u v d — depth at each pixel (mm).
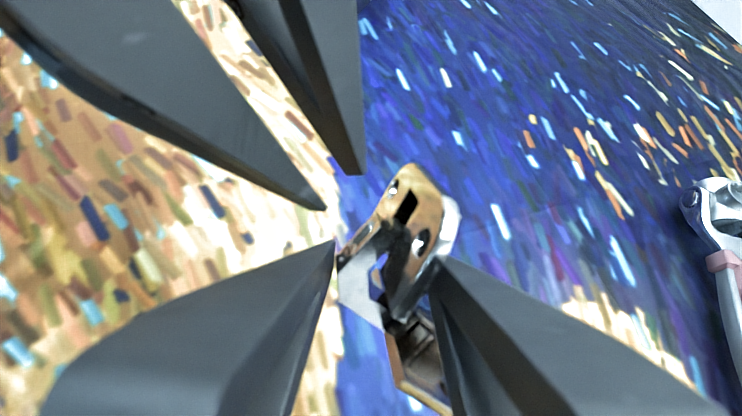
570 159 350
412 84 366
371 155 317
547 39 436
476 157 333
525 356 60
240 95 79
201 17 366
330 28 88
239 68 342
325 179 299
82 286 235
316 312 104
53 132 283
